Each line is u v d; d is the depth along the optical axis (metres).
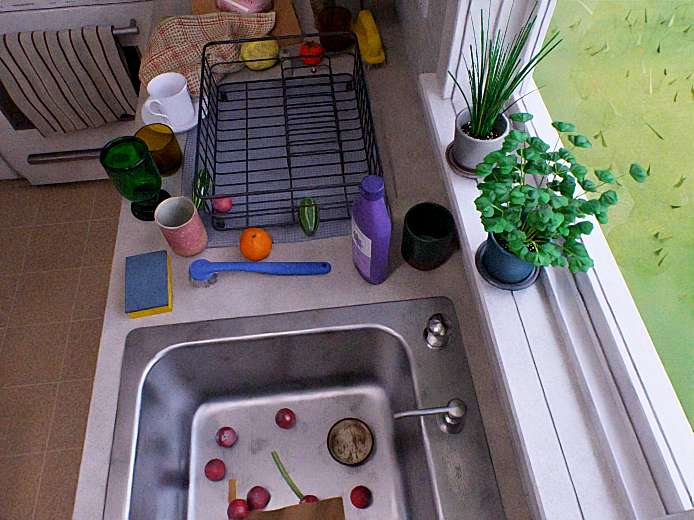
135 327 0.877
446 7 0.842
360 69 1.031
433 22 0.972
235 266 0.895
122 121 1.939
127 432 0.782
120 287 0.919
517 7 0.777
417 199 1.013
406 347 0.849
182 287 0.917
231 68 1.172
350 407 1.018
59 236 2.102
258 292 0.909
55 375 1.788
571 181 0.611
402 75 1.210
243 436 0.992
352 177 1.044
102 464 0.761
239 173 1.054
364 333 0.884
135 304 0.868
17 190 2.235
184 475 0.940
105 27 1.575
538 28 0.765
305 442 0.985
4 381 1.780
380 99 1.167
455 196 0.812
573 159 0.607
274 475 0.955
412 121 1.128
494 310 0.705
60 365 1.808
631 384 0.600
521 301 0.712
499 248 0.653
